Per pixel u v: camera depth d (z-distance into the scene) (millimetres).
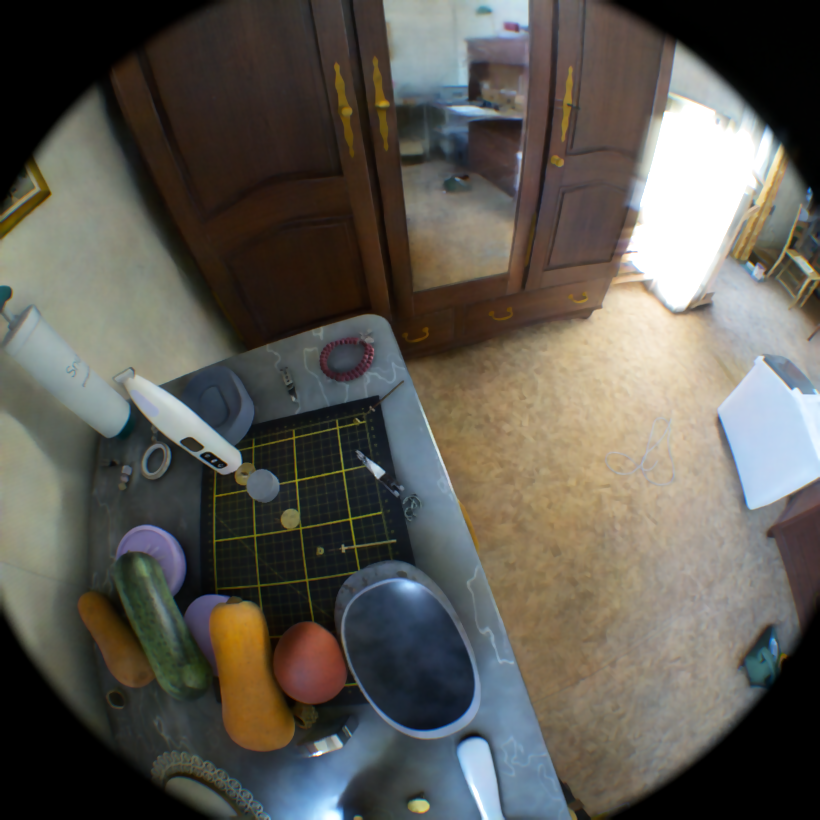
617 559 971
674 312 1577
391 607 228
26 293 240
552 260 1130
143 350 566
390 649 214
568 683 769
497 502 1137
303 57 420
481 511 1125
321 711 204
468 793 151
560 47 457
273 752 177
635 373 1377
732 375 1317
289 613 252
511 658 222
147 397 205
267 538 290
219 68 371
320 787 157
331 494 311
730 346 1429
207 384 386
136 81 296
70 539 268
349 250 896
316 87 496
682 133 881
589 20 366
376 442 337
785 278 1890
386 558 276
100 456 357
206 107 438
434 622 219
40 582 188
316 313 1049
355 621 221
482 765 162
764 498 825
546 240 1041
